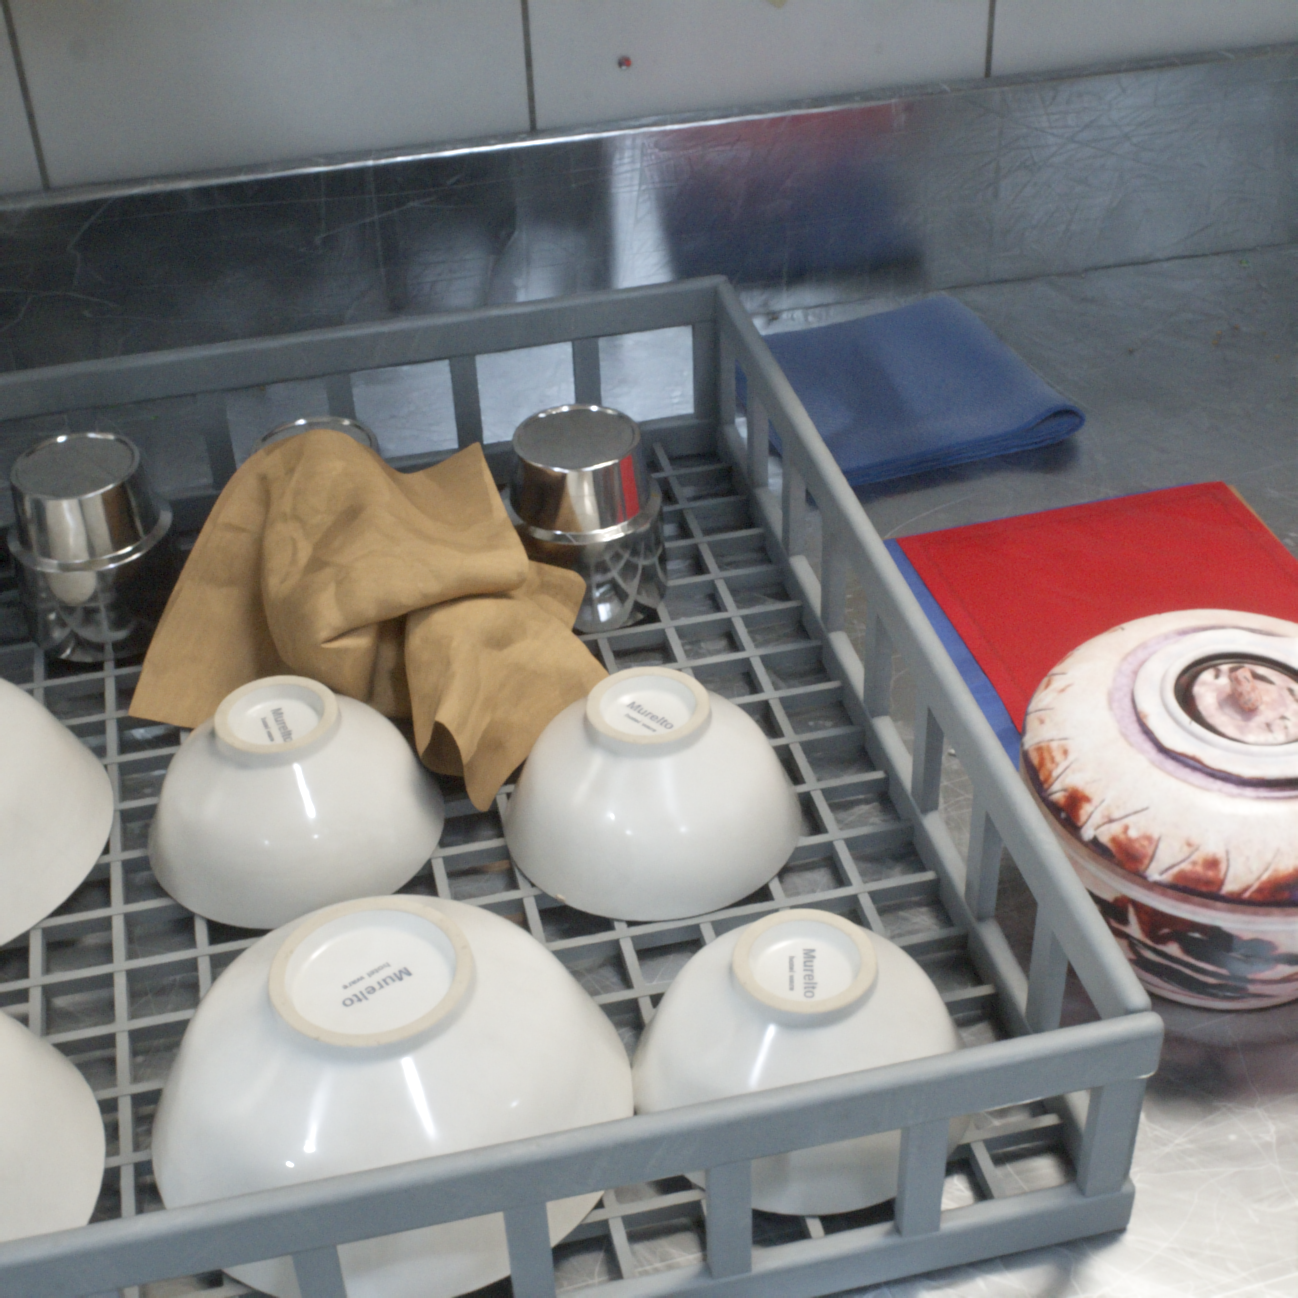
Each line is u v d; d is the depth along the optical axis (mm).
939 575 919
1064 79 1093
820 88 1082
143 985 740
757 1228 646
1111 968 601
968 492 985
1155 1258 632
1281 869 645
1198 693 693
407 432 1047
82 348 1062
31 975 729
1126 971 599
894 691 863
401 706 821
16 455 1042
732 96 1073
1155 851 657
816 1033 630
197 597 845
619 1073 669
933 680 722
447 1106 611
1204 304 1130
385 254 1067
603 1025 678
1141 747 678
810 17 1056
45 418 1071
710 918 741
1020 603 900
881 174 1102
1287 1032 704
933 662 722
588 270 1099
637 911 739
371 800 748
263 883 738
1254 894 647
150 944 757
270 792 737
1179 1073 691
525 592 859
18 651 887
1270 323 1110
